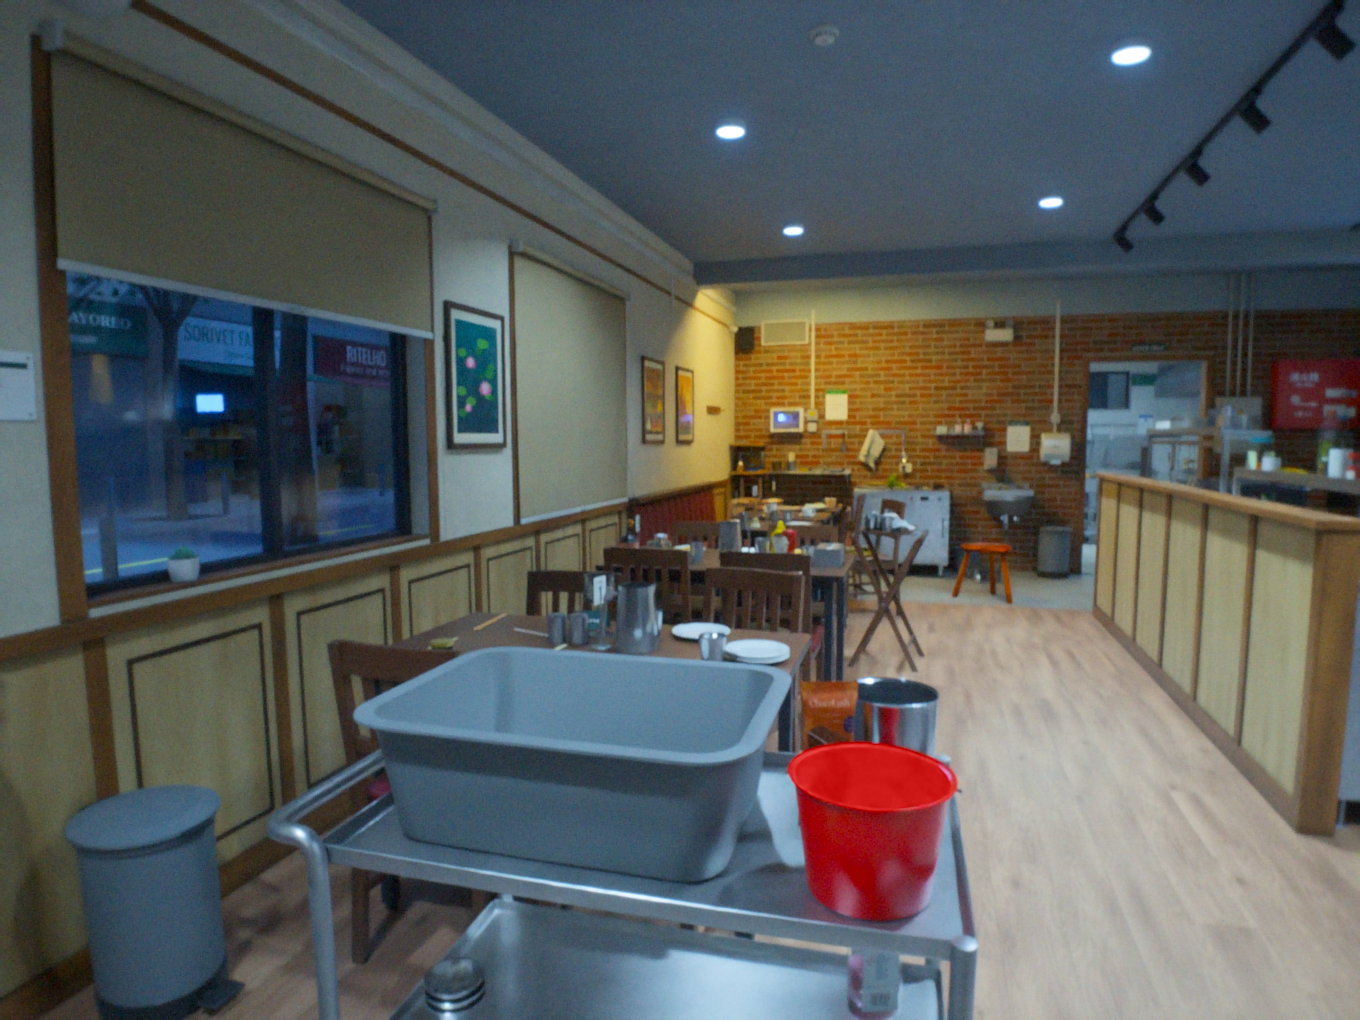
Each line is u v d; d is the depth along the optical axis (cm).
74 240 186.8
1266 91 339.0
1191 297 741.8
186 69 216.2
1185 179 463.4
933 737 108.6
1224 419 388.7
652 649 232.8
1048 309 779.3
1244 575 324.7
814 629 381.6
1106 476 561.7
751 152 429.9
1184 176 458.0
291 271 255.8
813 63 324.6
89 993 190.0
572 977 125.0
